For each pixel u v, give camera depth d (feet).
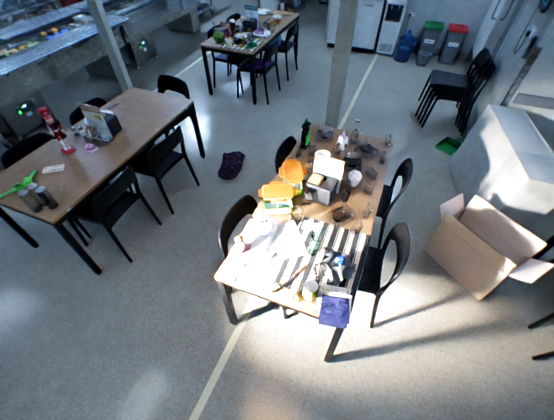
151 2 16.816
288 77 16.444
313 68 17.646
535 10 9.319
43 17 14.742
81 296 8.257
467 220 8.692
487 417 6.478
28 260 9.003
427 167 11.875
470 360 7.226
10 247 9.307
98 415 6.464
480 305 8.137
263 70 13.806
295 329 7.703
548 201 7.949
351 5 8.458
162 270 8.809
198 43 20.097
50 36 13.898
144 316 7.900
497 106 9.916
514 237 7.745
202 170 11.708
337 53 9.483
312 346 7.429
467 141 10.831
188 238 9.573
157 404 6.601
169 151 9.047
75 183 7.688
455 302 8.192
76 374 6.985
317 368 7.099
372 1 16.987
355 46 18.913
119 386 6.827
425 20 18.025
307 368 7.099
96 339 7.505
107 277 8.645
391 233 7.161
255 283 5.868
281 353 7.318
